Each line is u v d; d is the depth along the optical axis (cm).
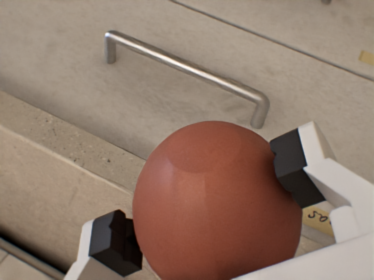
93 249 16.0
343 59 48.8
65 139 34.9
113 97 41.7
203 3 52.3
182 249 14.3
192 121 41.0
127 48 42.0
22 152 35.9
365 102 45.0
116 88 42.5
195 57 46.4
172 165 14.5
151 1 51.5
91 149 34.6
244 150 14.6
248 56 47.4
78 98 41.2
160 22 49.3
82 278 15.7
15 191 41.6
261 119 40.3
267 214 14.2
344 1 55.8
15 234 49.2
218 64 46.1
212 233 13.9
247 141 15.0
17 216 45.5
